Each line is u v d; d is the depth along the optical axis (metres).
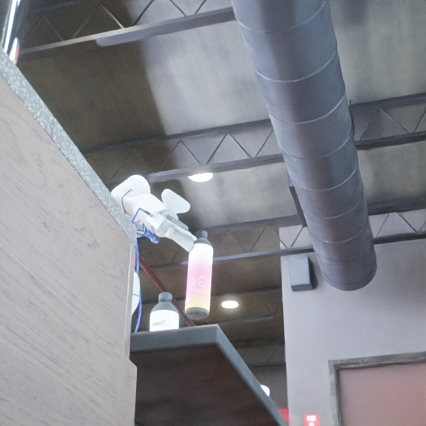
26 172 0.705
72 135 4.639
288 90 3.168
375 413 4.840
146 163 4.598
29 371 0.618
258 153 4.413
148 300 6.837
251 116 4.474
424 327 4.963
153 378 1.095
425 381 4.858
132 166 4.937
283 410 5.339
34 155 0.726
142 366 1.048
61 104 4.375
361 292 5.210
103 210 0.883
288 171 3.932
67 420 0.673
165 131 4.604
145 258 6.101
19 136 0.701
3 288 0.595
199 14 3.376
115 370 0.799
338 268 4.653
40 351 0.641
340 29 3.846
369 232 4.517
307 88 3.158
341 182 3.830
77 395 0.700
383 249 5.332
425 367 4.904
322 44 3.009
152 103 4.367
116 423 0.781
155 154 4.818
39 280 0.658
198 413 1.258
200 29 3.846
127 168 4.958
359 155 4.829
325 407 4.870
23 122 0.713
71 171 0.807
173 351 0.995
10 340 0.595
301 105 3.248
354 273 4.716
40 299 0.654
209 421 1.302
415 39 3.910
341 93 3.362
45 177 0.743
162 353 1.002
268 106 3.401
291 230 5.615
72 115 4.465
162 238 5.731
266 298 6.800
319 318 5.196
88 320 0.797
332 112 3.365
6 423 0.572
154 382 1.111
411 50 3.982
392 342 4.970
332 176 3.754
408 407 4.803
